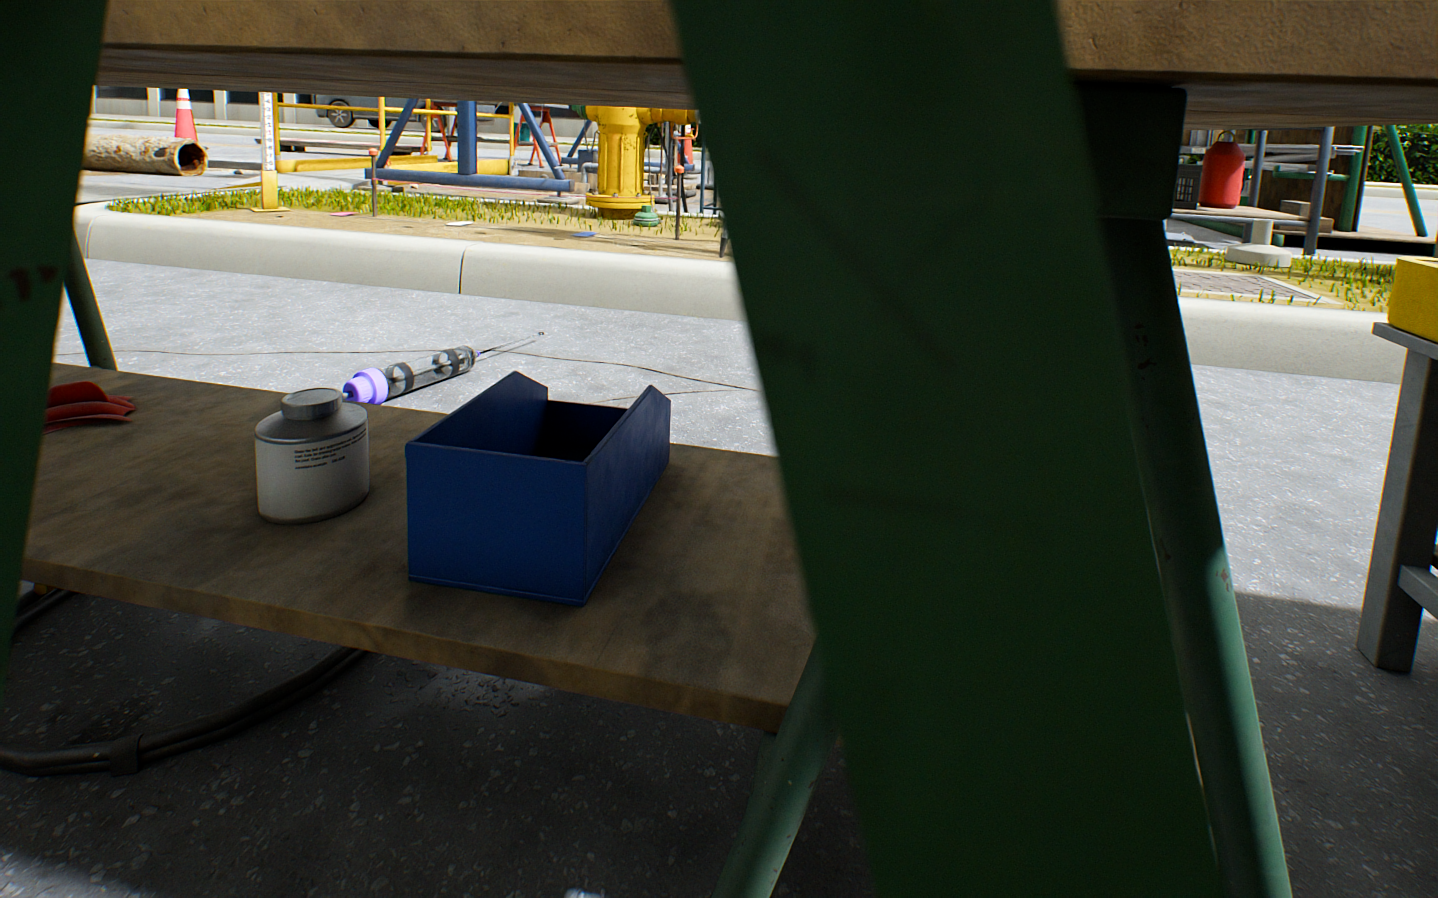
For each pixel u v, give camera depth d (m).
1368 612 0.805
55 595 0.791
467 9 0.290
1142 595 0.059
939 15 0.057
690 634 0.500
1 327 0.108
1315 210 3.674
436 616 0.507
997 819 0.064
